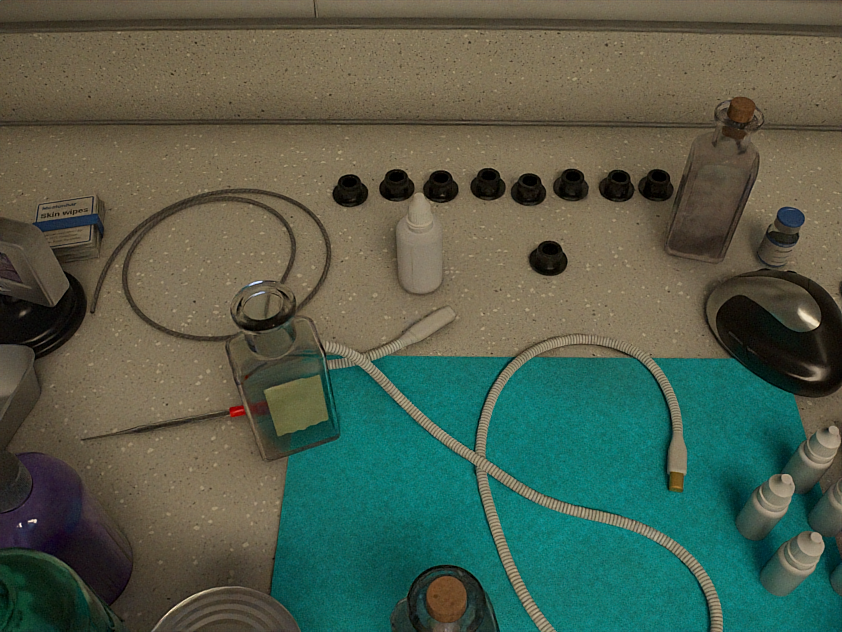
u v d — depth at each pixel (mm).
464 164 722
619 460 535
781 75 709
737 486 522
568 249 658
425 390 570
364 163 724
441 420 555
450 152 732
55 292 564
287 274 639
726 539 499
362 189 698
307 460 536
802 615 469
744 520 490
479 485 519
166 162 727
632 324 610
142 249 661
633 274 640
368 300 626
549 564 491
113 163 727
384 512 513
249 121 756
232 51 701
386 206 690
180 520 514
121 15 686
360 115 754
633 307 620
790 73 707
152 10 683
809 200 692
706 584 475
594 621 469
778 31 673
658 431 548
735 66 703
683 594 478
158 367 588
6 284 566
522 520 509
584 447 541
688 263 647
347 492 522
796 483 509
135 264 651
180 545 503
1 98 742
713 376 575
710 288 631
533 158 727
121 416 562
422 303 623
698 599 476
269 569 494
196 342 602
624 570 488
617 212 684
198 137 748
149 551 501
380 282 637
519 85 725
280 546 499
